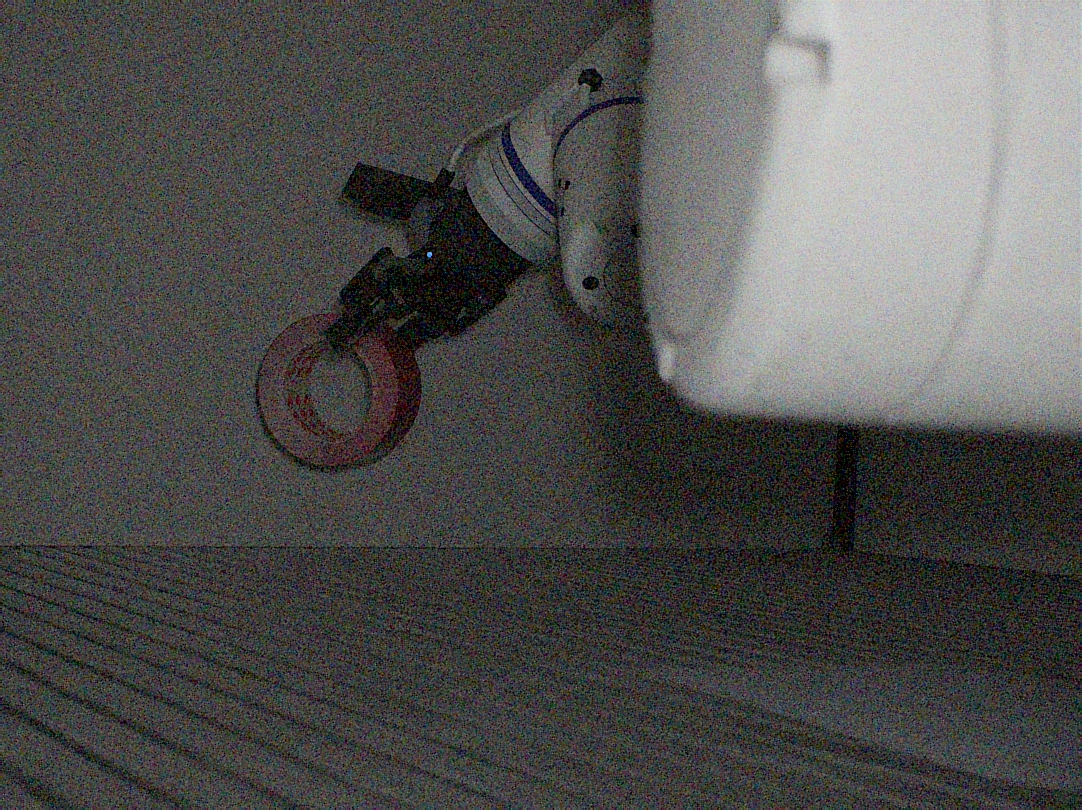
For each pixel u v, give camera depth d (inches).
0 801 17.39
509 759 21.27
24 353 50.53
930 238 10.45
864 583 54.67
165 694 24.91
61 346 51.27
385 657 30.23
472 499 61.34
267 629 33.39
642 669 30.56
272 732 22.21
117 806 17.47
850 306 10.81
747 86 11.06
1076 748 24.37
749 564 60.82
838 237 10.41
